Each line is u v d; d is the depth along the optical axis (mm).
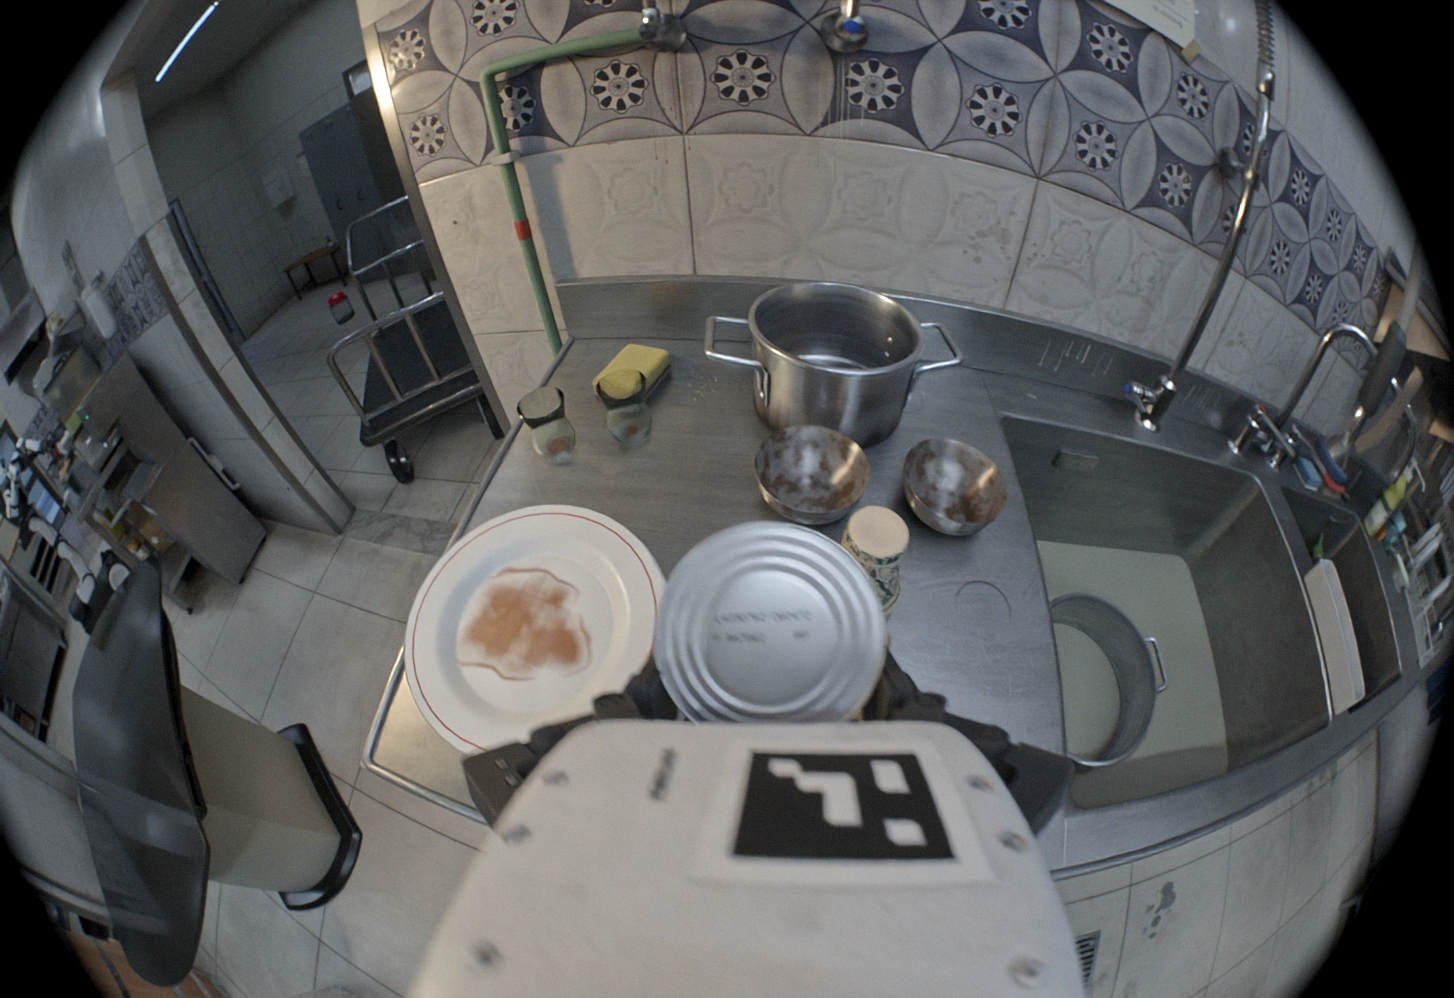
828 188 493
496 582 432
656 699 146
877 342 574
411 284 3312
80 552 1866
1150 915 586
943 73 333
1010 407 568
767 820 66
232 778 677
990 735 103
